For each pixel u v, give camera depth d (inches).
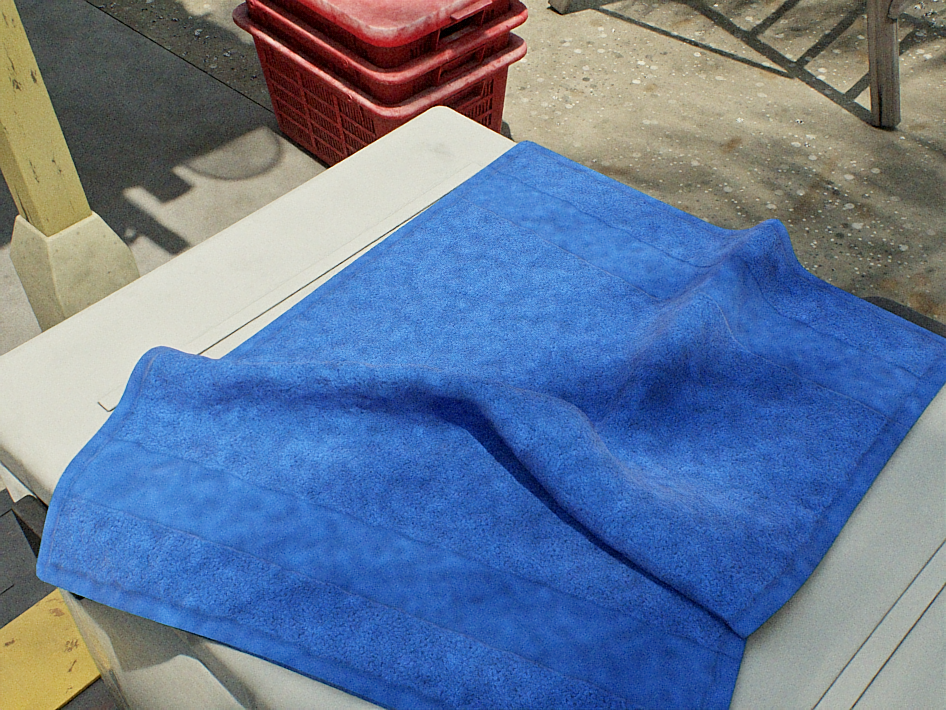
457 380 22.68
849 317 26.55
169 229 100.21
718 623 20.80
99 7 128.49
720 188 103.11
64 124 112.11
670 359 24.44
